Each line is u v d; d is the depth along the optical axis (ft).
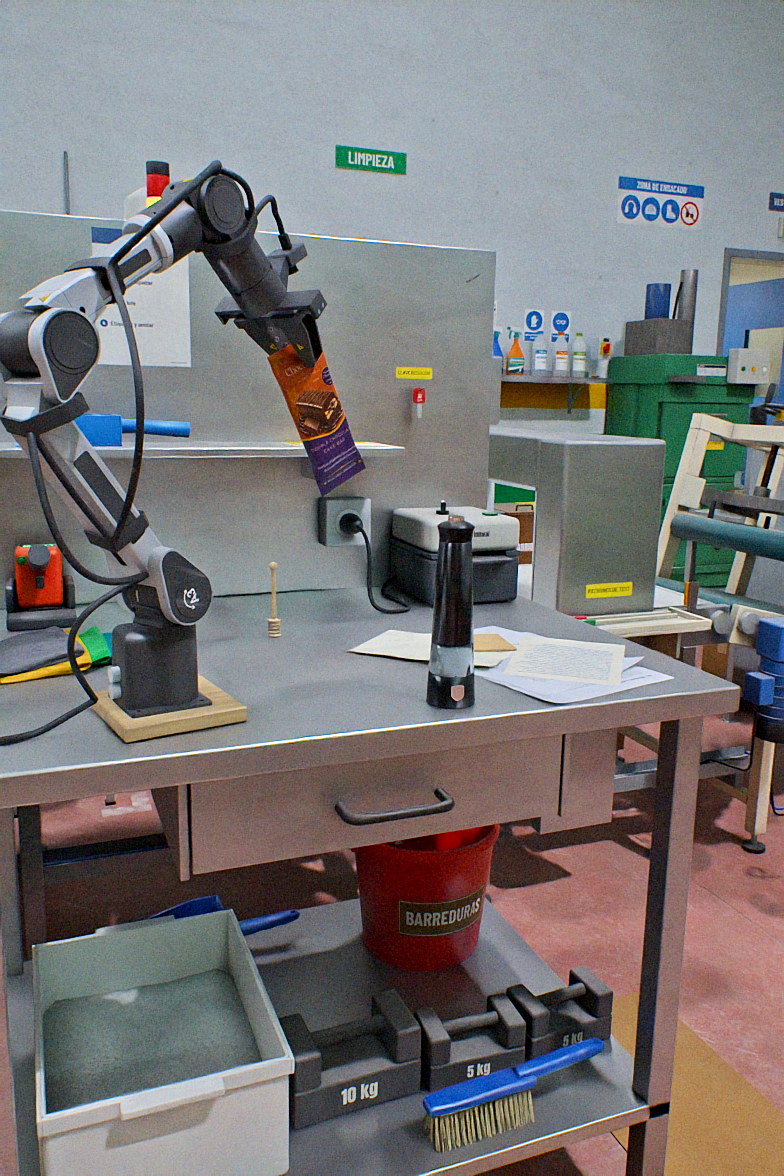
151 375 5.030
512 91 16.759
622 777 8.011
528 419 18.103
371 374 5.481
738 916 7.279
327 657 4.179
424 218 16.599
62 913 7.148
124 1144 3.596
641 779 8.091
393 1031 4.292
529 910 7.310
